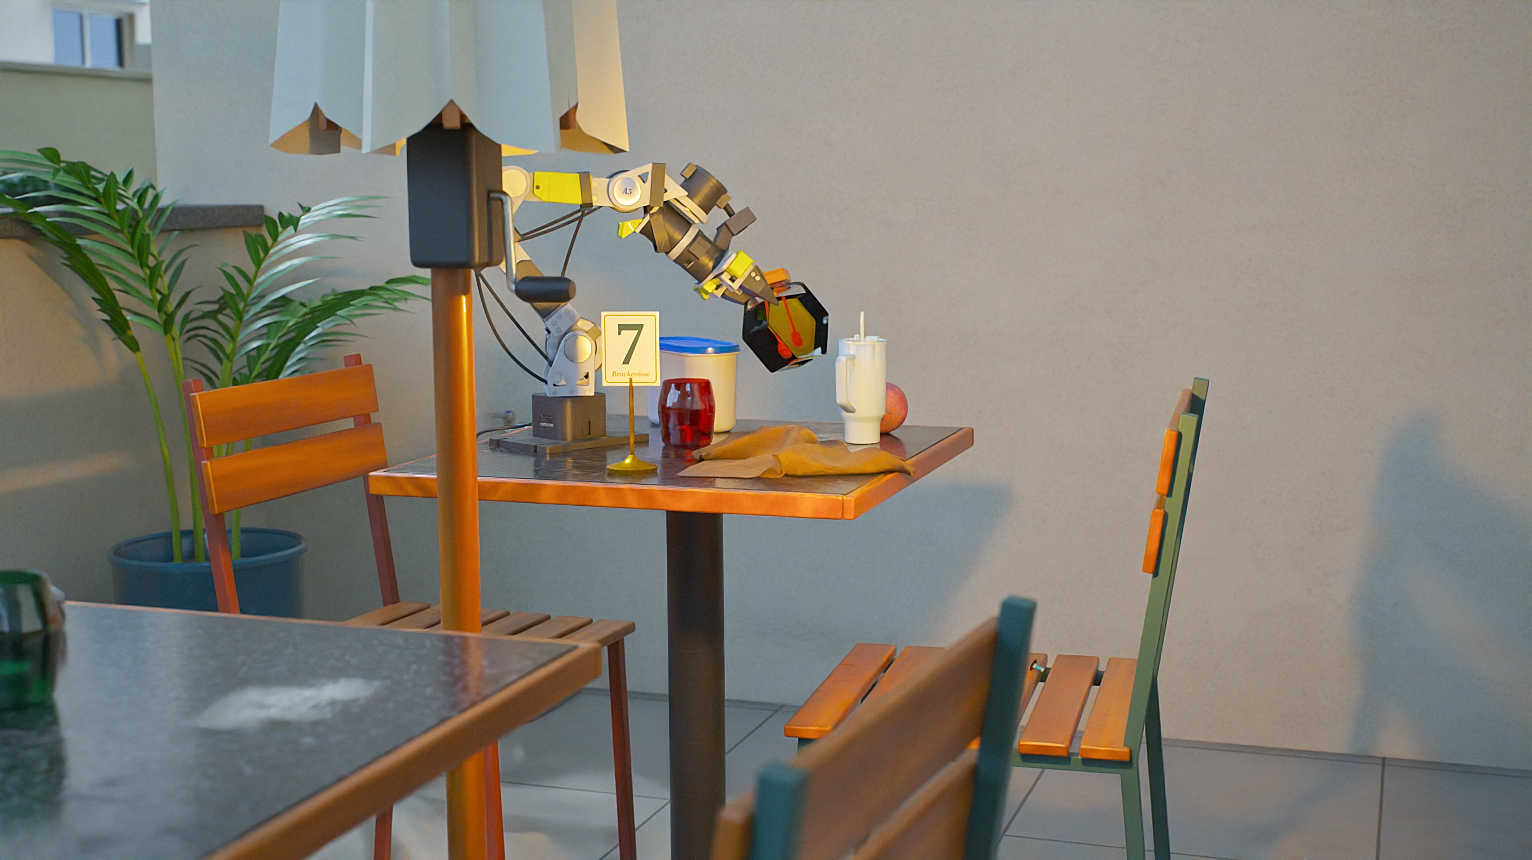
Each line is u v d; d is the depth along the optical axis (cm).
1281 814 332.1
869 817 103.4
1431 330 351.6
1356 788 345.8
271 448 268.5
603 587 413.3
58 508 371.3
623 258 401.9
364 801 114.9
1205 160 360.8
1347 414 358.4
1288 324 359.7
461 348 187.0
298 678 138.0
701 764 255.0
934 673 110.3
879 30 377.9
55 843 104.2
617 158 399.5
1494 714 356.7
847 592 395.2
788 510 216.7
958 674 114.5
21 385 360.2
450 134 181.9
